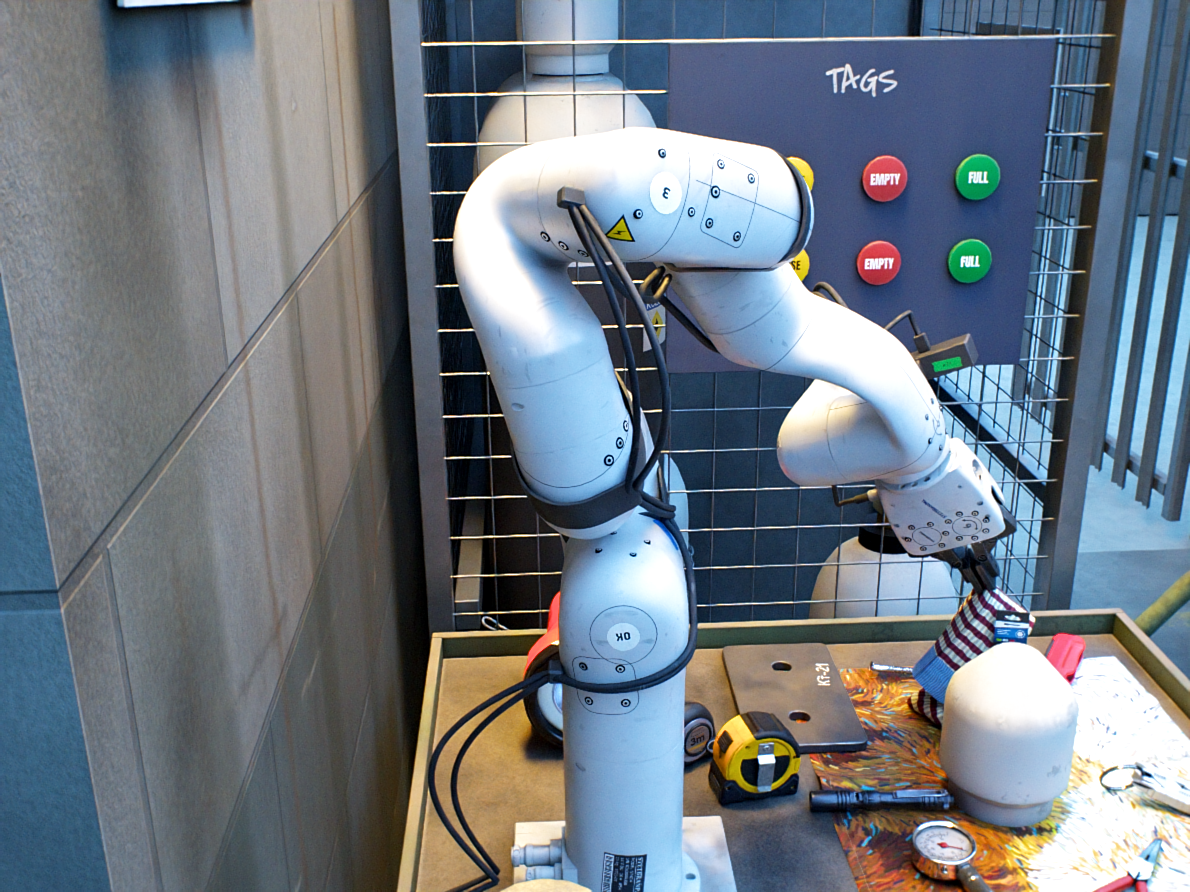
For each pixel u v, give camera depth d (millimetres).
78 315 478
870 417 1016
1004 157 1321
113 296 516
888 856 1088
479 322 844
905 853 1091
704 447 2214
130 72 546
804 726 1260
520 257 854
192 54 649
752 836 1116
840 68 1278
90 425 487
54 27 459
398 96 1269
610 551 911
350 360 1186
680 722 954
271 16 860
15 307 419
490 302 835
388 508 1454
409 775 1597
